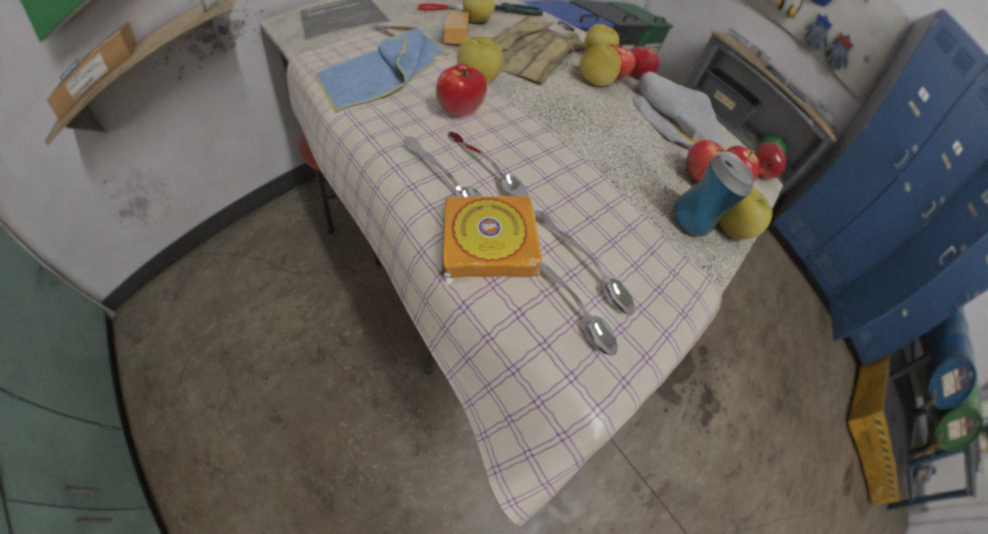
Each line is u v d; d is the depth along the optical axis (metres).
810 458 0.863
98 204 0.644
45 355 0.411
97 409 0.594
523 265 0.298
